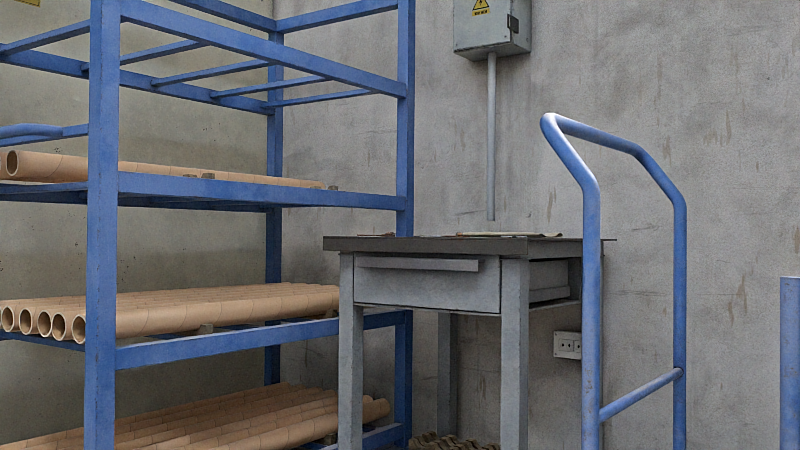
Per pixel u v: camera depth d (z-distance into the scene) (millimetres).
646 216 1906
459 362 2234
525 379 1523
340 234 2525
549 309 2062
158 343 1434
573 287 1909
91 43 1346
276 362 2472
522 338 1511
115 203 1351
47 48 2016
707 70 1824
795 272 1701
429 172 2311
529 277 1683
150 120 2291
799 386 935
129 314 1459
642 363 1906
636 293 1918
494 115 2105
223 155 2536
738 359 1770
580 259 1902
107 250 1337
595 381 1106
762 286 1742
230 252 2562
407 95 2145
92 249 1333
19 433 1952
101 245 1327
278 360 2480
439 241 1585
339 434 1782
